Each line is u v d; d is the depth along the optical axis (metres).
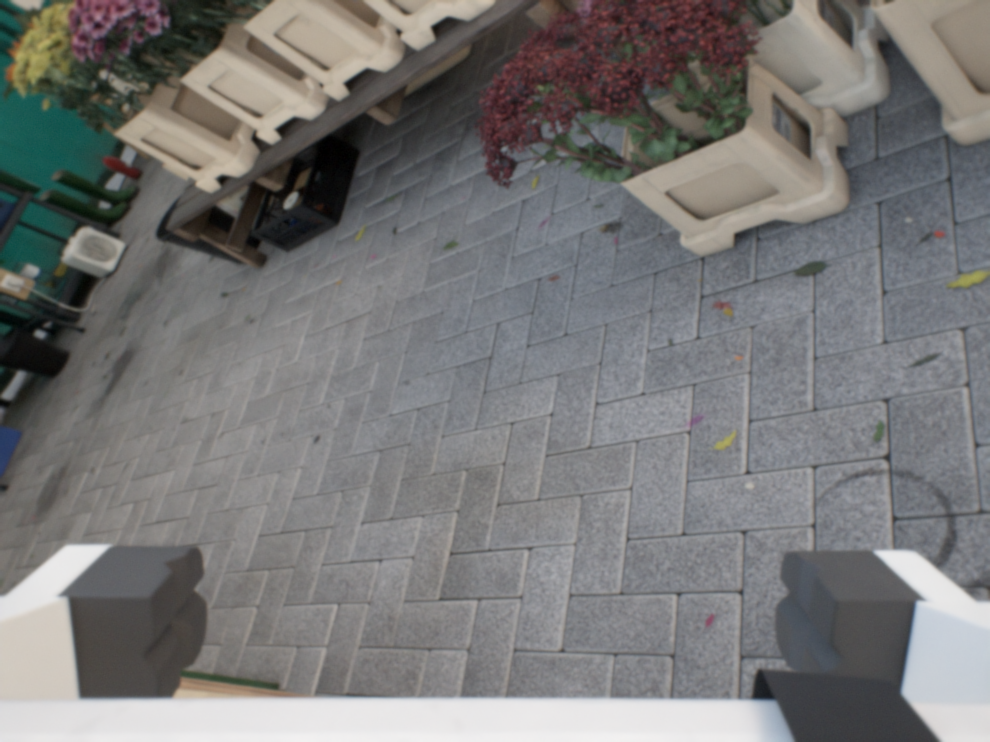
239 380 3.008
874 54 1.621
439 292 2.385
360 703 0.065
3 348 4.615
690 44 1.262
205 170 2.854
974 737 0.061
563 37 1.496
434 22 2.191
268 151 2.764
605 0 1.389
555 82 1.409
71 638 0.098
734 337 1.596
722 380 1.567
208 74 2.535
